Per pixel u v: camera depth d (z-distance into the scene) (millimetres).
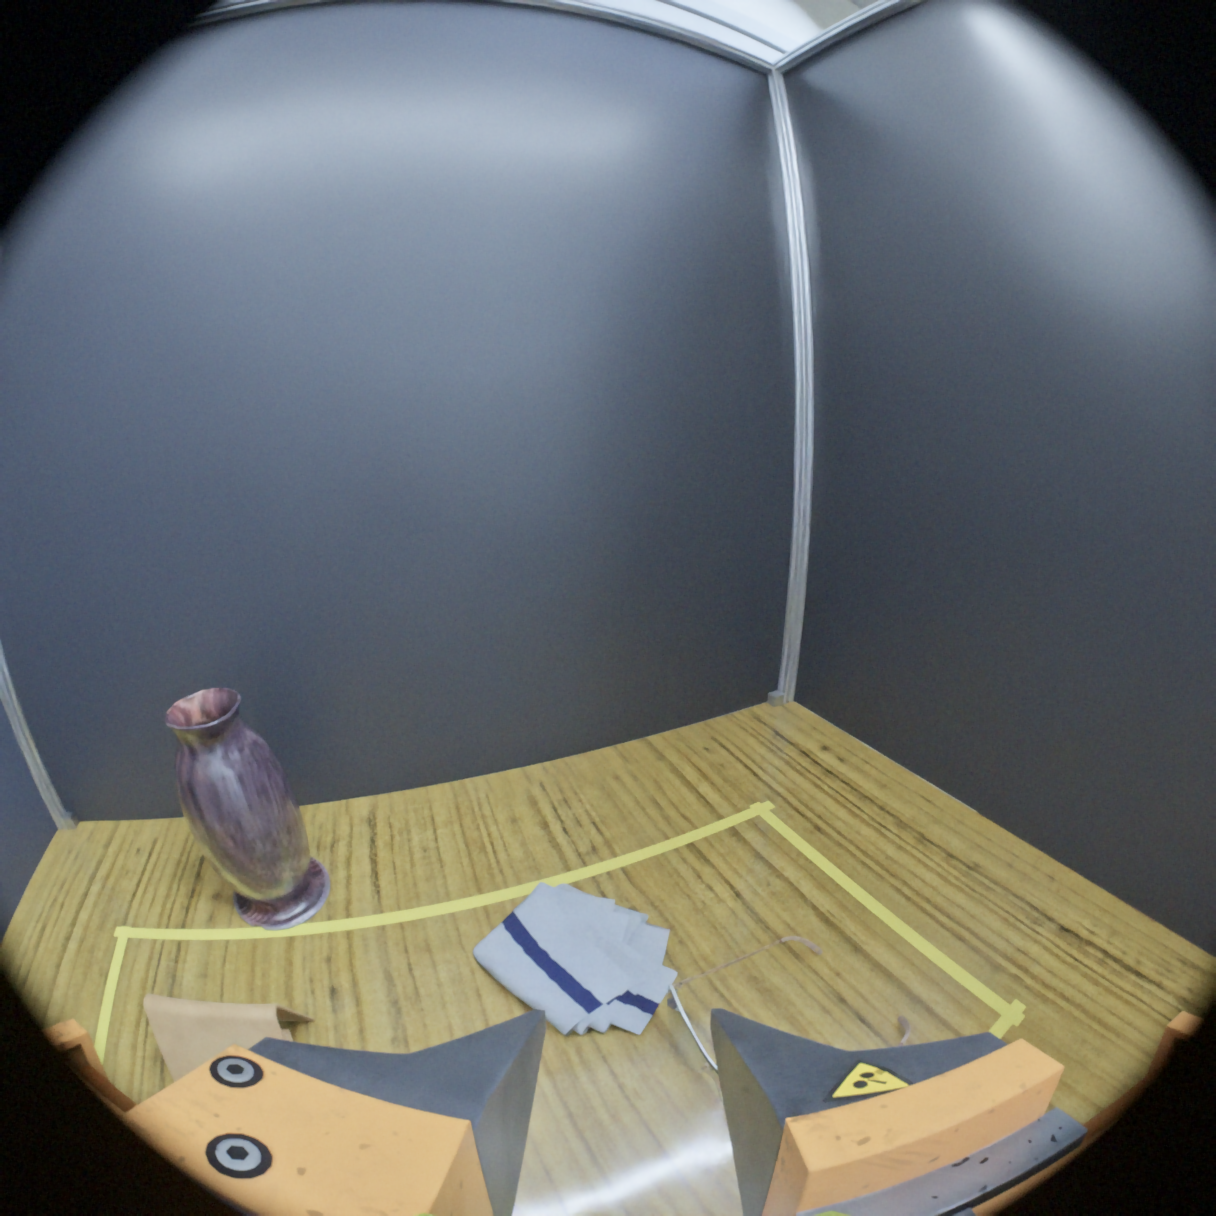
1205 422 188
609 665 621
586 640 599
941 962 288
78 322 249
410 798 535
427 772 555
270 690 455
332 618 470
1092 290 253
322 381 406
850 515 608
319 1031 236
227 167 275
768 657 732
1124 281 218
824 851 446
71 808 342
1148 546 267
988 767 446
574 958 324
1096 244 227
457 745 563
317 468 427
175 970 235
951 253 380
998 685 435
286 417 400
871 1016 258
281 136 289
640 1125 199
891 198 417
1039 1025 191
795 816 503
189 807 279
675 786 569
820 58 390
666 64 418
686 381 565
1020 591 404
